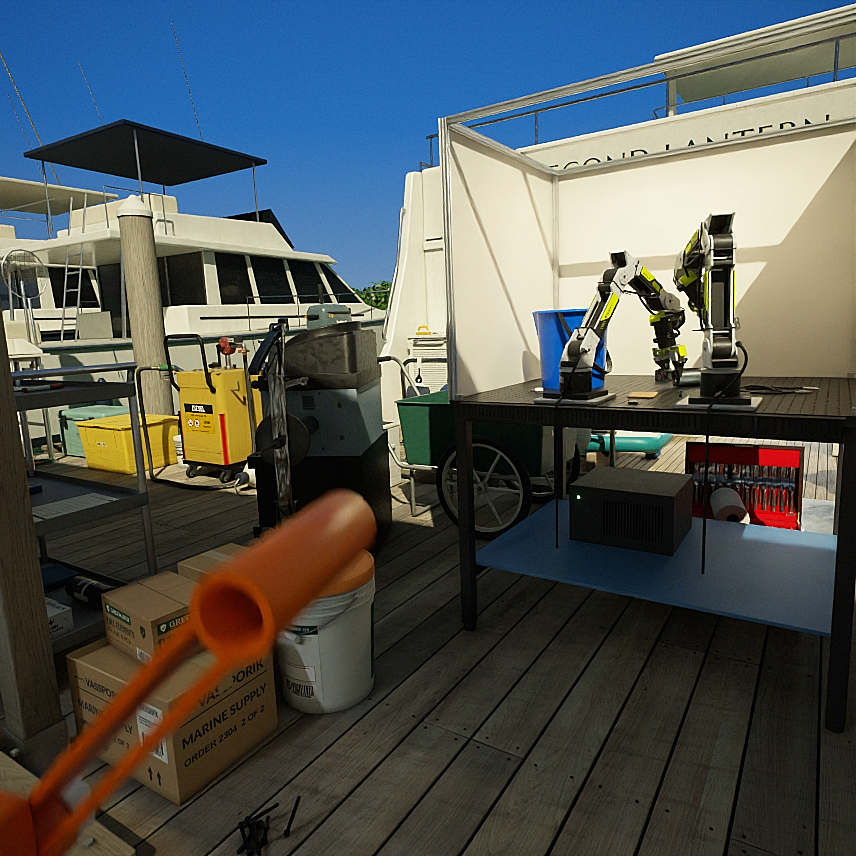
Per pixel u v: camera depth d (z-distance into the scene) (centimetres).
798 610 161.3
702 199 224.1
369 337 270.9
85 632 182.0
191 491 401.2
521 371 236.7
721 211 221.3
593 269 249.7
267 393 247.8
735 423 146.7
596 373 208.8
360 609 163.9
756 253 217.4
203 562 191.8
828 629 151.3
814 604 164.2
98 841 116.3
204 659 146.2
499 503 345.4
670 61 144.8
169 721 14.6
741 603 166.4
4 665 140.8
